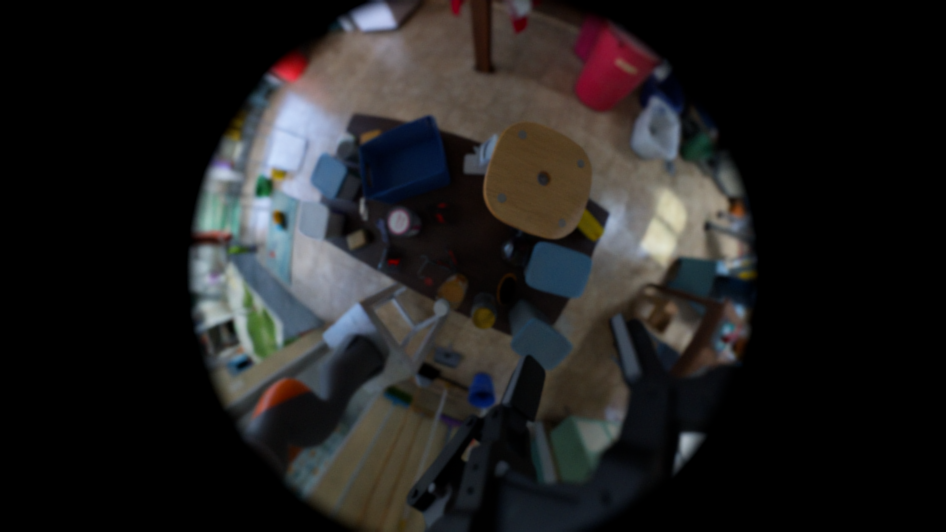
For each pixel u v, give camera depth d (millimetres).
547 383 1515
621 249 1211
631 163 1055
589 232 473
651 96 734
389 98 1124
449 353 1479
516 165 190
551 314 573
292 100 1137
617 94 728
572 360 1443
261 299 1784
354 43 952
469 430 71
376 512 438
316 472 1040
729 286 595
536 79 993
